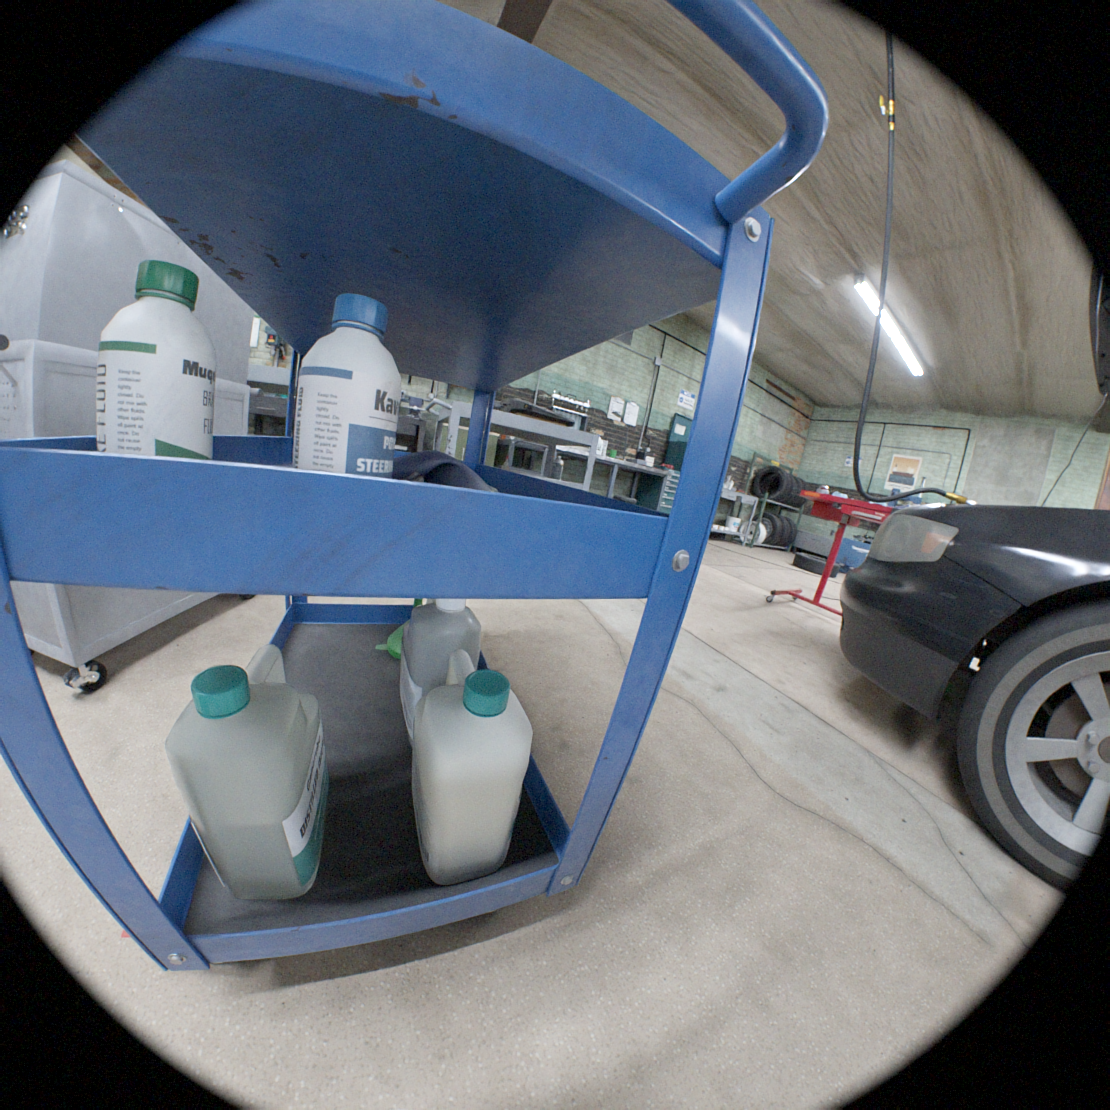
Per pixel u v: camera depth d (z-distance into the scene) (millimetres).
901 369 3747
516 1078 227
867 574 959
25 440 116
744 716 998
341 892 307
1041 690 481
